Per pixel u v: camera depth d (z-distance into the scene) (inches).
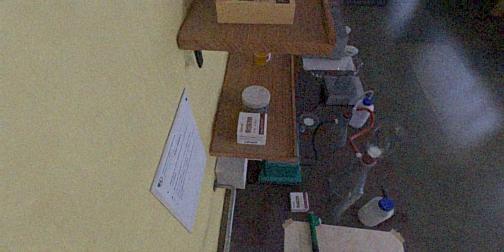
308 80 54.26
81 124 6.16
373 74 107.10
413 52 116.12
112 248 7.88
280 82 26.99
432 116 92.87
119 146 7.90
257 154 21.56
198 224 19.76
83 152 6.30
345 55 59.39
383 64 111.06
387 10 139.04
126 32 7.88
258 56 27.39
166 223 12.56
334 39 11.44
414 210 71.85
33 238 5.03
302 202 36.28
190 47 12.46
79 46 5.93
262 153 21.62
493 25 129.32
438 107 95.53
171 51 11.74
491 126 89.89
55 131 5.40
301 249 33.96
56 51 5.29
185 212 15.38
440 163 80.98
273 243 34.47
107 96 7.12
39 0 4.82
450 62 111.60
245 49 12.30
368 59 113.23
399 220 36.24
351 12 137.99
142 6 8.77
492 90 100.85
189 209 16.26
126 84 8.07
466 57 113.66
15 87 4.46
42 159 5.12
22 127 4.64
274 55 29.83
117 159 7.84
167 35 11.15
